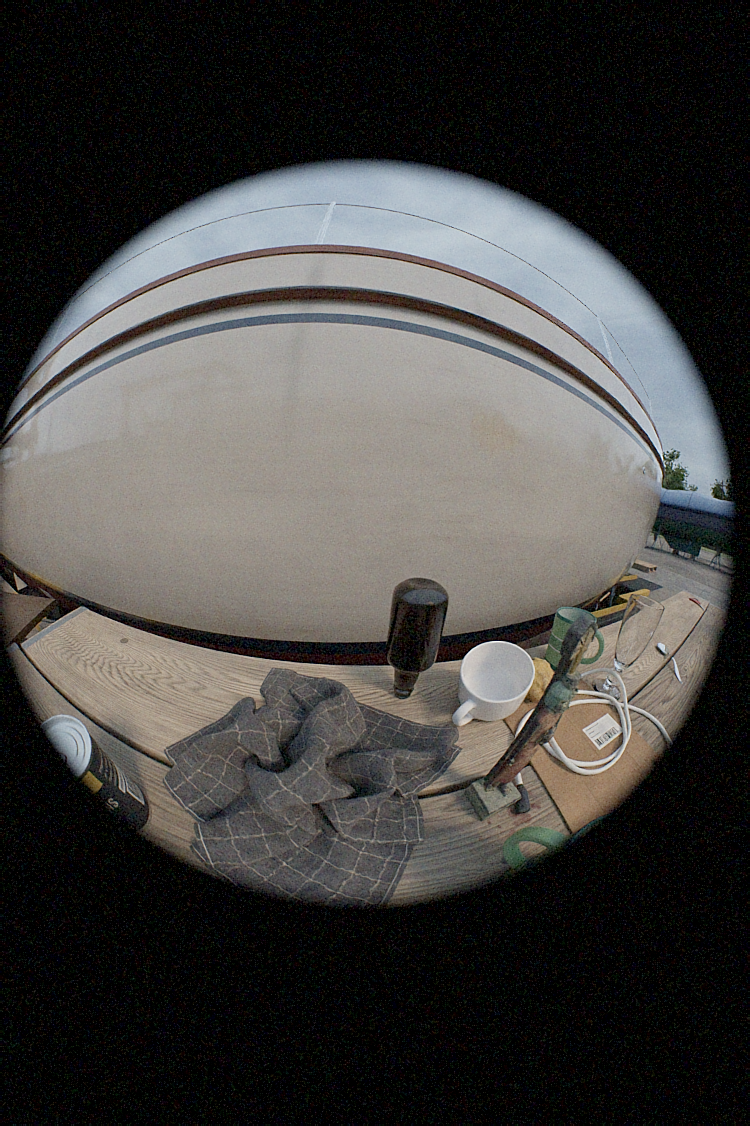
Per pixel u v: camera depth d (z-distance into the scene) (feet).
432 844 0.304
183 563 1.868
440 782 0.560
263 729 0.575
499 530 2.095
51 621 1.554
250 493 1.715
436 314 1.493
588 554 2.556
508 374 1.679
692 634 0.740
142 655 0.958
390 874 0.200
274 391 1.522
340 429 1.655
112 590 1.968
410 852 0.278
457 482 1.880
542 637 12.765
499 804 0.368
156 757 0.464
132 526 1.670
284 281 1.279
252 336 1.380
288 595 2.107
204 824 0.232
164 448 1.510
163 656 1.022
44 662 0.426
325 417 1.620
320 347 1.476
